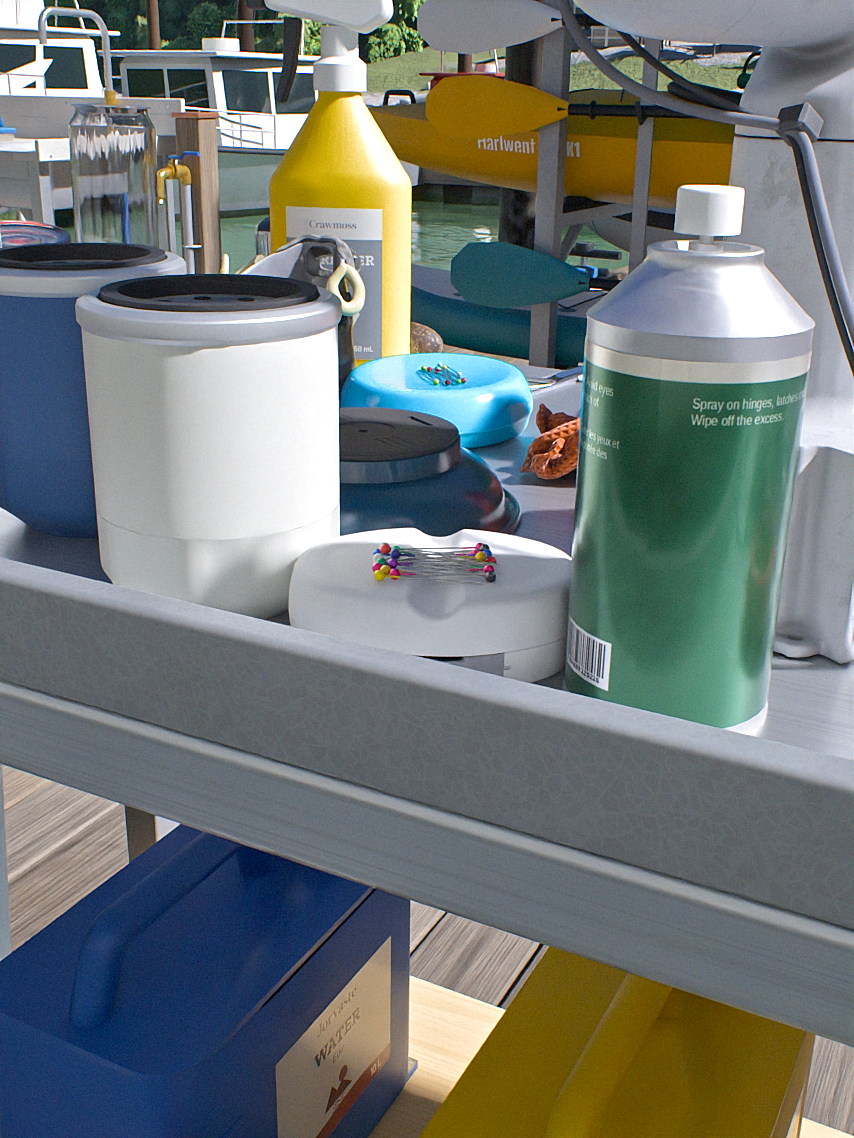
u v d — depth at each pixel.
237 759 0.381
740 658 0.382
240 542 0.442
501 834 0.344
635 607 0.376
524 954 1.664
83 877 1.807
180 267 0.538
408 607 0.406
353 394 0.715
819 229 0.407
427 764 0.347
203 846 0.818
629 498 0.367
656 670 0.380
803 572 0.449
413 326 0.893
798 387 0.360
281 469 0.440
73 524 0.544
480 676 0.340
